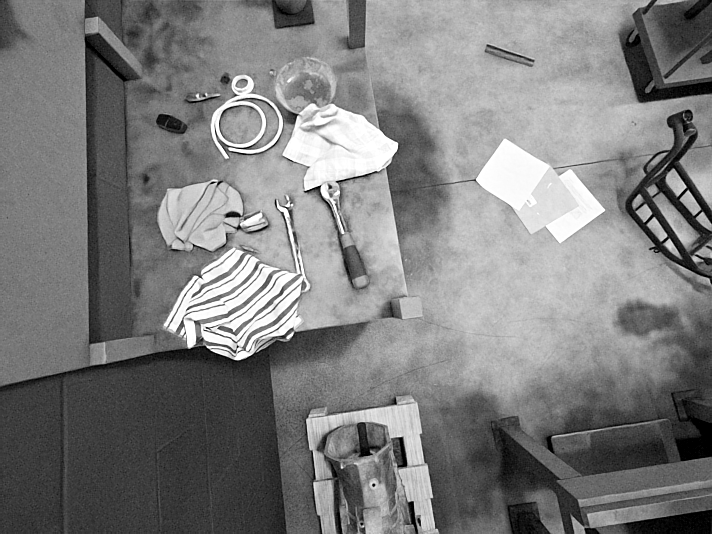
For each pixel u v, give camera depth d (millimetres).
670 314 1482
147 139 683
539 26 1734
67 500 447
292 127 682
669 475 921
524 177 1593
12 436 391
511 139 1633
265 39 717
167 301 628
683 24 1531
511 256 1539
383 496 998
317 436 1327
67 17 549
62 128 506
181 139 682
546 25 1734
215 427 890
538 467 1103
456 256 1543
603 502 875
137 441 594
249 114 689
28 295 416
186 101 696
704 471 916
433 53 1717
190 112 691
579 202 1573
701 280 1508
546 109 1656
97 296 551
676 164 1457
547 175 1594
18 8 461
